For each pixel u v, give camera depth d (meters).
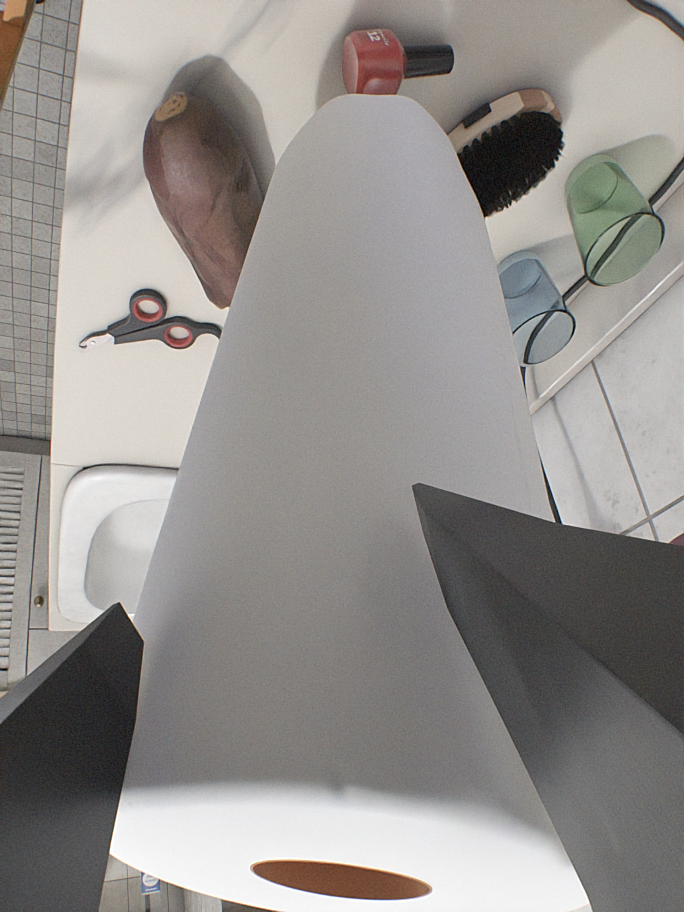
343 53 0.312
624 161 0.410
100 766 0.086
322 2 0.293
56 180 1.236
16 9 0.764
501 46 0.327
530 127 0.340
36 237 1.348
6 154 1.155
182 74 0.313
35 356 1.689
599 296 0.509
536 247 0.475
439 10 0.305
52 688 0.080
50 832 0.073
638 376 0.485
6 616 1.712
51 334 1.629
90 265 0.414
